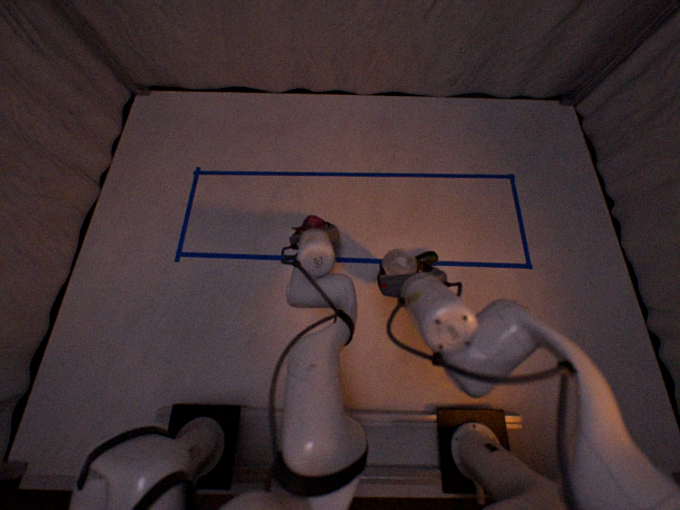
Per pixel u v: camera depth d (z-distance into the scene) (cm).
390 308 78.3
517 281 81.3
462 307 31.0
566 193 91.4
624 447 21.5
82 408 69.0
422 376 72.5
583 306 79.1
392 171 93.4
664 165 75.0
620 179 87.1
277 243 84.3
